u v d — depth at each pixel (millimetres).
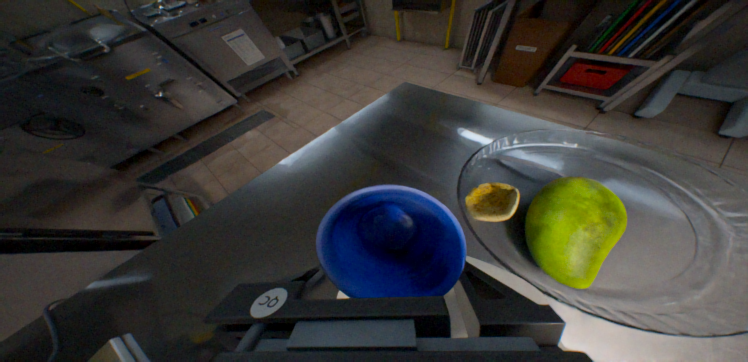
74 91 1259
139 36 1281
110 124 1466
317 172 326
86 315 249
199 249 278
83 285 489
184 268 265
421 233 158
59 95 1232
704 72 1236
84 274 510
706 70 1255
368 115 391
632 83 1120
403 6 1966
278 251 257
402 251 159
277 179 331
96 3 1512
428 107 376
